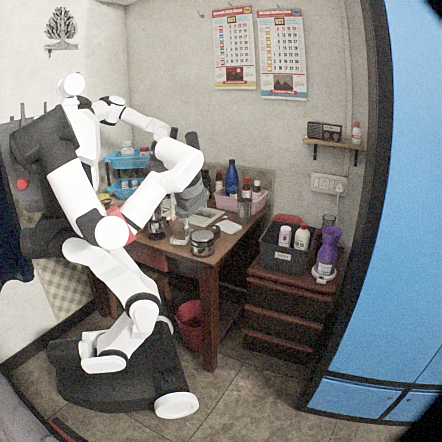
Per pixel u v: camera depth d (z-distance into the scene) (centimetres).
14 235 107.6
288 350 124.9
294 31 106.3
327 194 129.3
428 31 35.3
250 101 134.4
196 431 96.0
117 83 162.9
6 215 103.1
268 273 117.2
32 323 133.0
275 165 139.7
